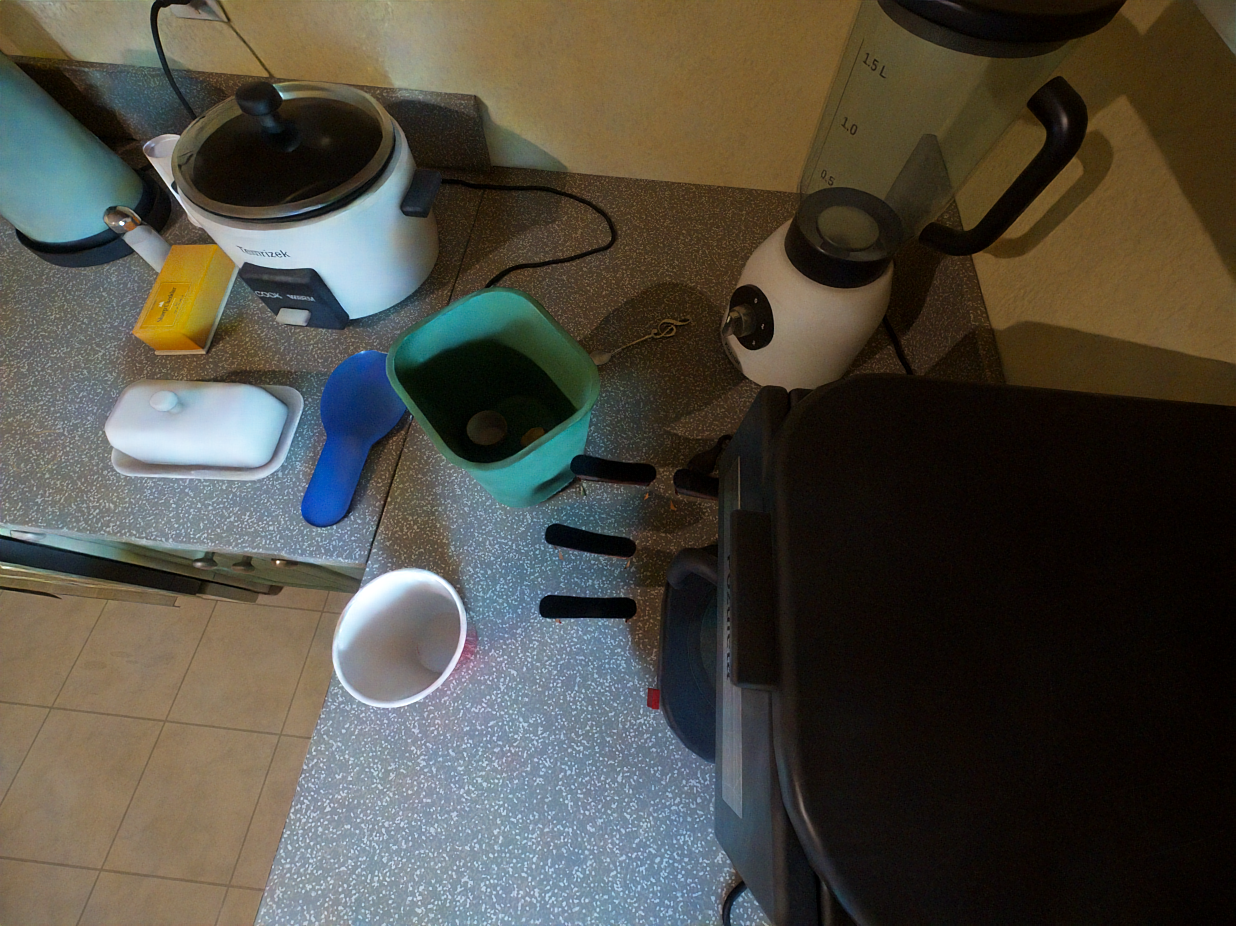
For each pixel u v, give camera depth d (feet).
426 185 1.762
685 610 1.411
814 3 1.737
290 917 1.217
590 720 1.414
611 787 1.346
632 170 2.390
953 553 0.525
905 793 0.433
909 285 2.071
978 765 0.443
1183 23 1.140
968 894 0.404
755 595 0.521
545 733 1.397
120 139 2.448
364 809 1.313
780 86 1.988
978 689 0.470
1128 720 0.461
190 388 1.620
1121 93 1.276
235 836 3.662
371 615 1.250
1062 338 1.377
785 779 0.449
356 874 1.255
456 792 1.333
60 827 3.661
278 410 1.737
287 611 4.344
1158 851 0.419
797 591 0.505
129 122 2.360
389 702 1.084
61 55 2.169
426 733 1.391
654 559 1.616
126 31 2.052
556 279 2.122
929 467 0.568
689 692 1.321
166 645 4.204
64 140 1.840
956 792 0.434
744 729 0.596
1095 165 1.329
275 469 1.669
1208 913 0.402
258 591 4.410
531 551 1.618
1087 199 1.343
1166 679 0.477
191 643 4.216
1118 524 0.544
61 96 2.275
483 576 1.580
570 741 1.390
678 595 1.428
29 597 4.344
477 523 1.654
